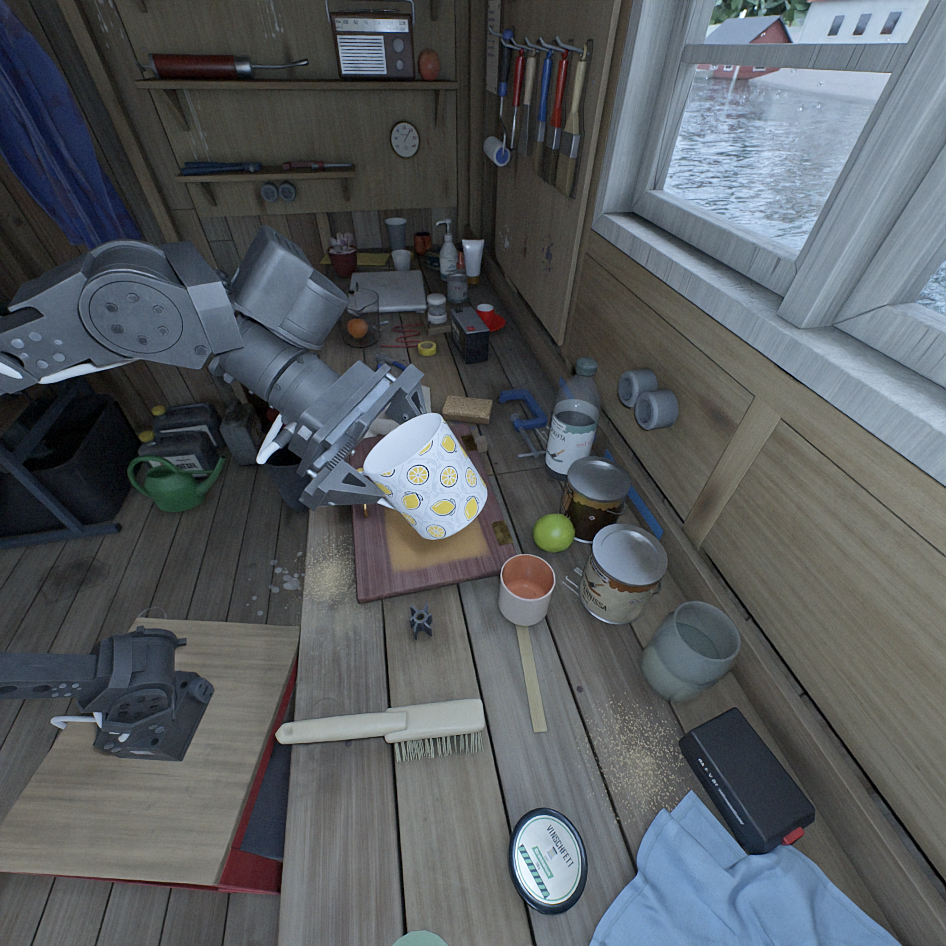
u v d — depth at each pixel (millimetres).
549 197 1006
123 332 285
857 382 416
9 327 276
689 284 618
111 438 1943
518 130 1138
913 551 389
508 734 556
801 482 487
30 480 1615
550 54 883
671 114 698
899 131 374
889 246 422
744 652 582
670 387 691
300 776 522
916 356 413
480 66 1540
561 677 606
